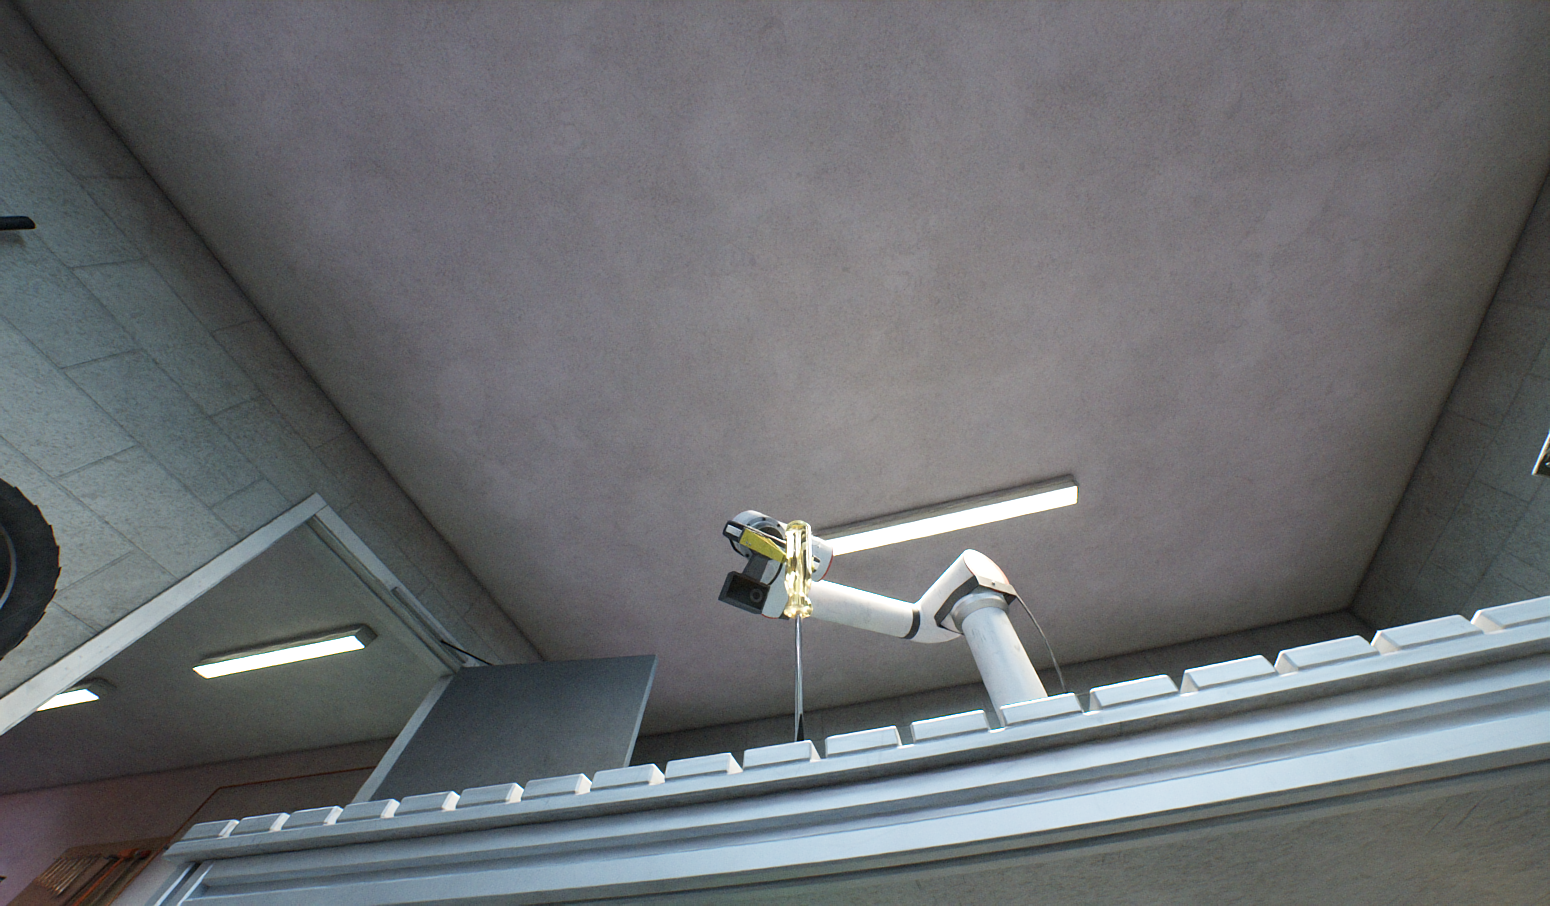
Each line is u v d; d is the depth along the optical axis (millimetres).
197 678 2885
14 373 1146
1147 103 1433
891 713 2896
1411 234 1623
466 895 254
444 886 261
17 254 1188
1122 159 1512
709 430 2010
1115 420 2003
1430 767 190
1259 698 223
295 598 2512
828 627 2639
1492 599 1947
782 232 1624
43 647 1100
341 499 1876
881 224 1614
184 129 1428
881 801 242
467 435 2009
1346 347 1840
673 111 1441
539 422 1982
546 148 1484
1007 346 1836
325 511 1796
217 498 1494
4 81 1220
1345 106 1430
